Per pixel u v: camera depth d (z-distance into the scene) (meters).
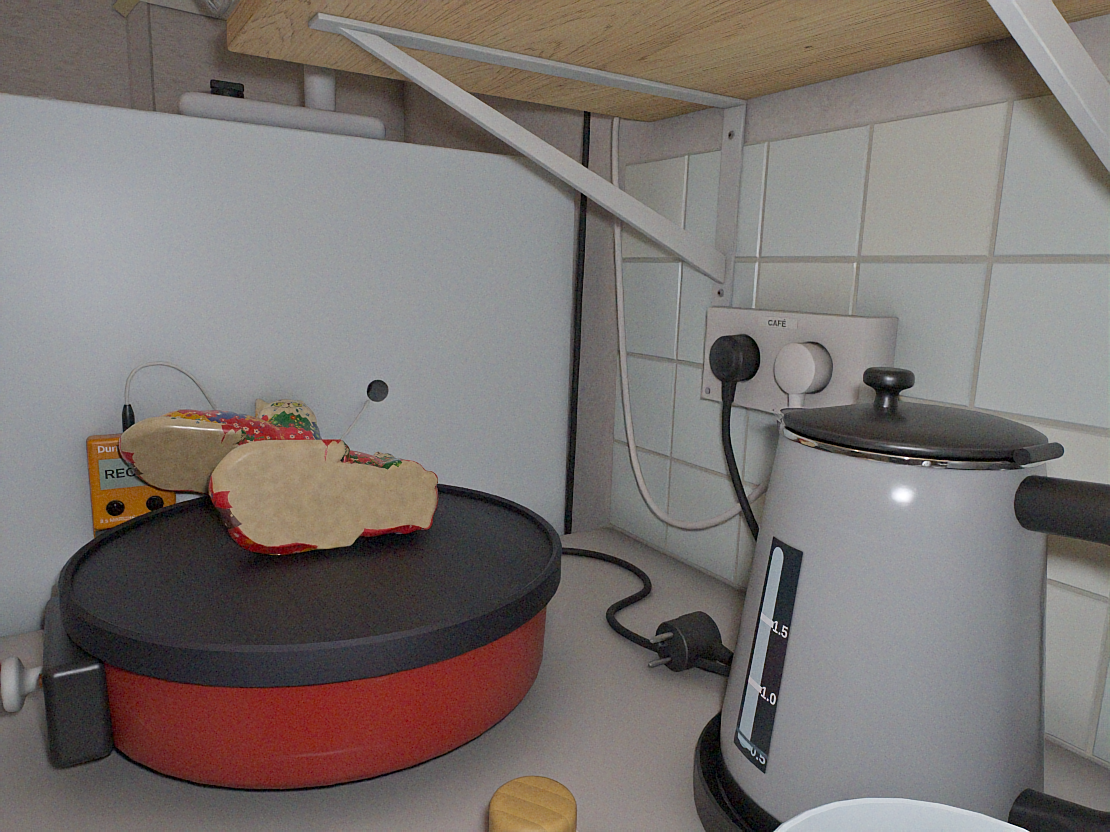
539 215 0.794
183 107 0.672
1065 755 0.476
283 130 0.650
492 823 0.324
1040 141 0.470
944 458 0.323
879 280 0.569
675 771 0.449
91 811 0.402
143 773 0.433
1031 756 0.344
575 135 0.891
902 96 0.546
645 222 0.640
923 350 0.544
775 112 0.643
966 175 0.509
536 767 0.449
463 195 0.745
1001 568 0.325
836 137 0.592
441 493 0.653
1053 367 0.473
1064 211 0.461
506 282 0.786
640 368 0.816
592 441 0.906
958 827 0.255
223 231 0.638
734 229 0.684
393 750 0.406
